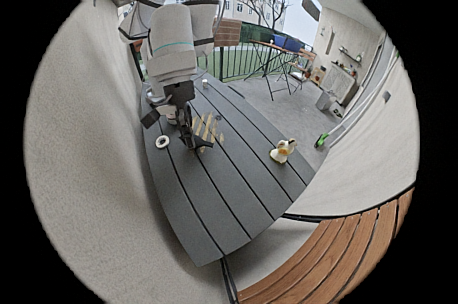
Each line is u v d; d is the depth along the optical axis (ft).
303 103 4.846
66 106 0.179
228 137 1.207
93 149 0.420
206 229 0.735
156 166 0.989
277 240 1.228
